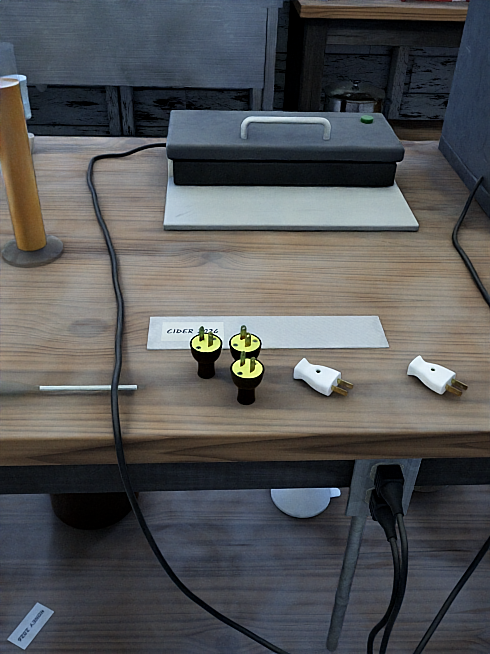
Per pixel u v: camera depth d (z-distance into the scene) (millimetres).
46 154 1141
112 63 2191
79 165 1109
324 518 1228
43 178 1063
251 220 948
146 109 3004
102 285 821
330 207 990
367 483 707
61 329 746
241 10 2115
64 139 1198
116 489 723
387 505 696
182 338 737
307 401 665
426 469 730
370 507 716
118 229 937
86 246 896
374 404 665
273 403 661
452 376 681
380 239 939
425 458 719
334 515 1234
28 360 701
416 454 655
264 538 1189
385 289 835
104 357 709
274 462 710
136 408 649
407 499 727
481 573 1147
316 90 2326
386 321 780
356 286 838
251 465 711
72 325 753
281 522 1218
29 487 713
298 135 1041
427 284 848
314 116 1114
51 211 973
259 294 816
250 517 1224
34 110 2979
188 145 997
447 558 1168
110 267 855
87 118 3014
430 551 1179
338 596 921
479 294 833
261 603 1088
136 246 900
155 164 1123
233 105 3012
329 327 764
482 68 1022
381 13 2157
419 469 730
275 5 2106
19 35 2124
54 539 1173
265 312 786
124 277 837
